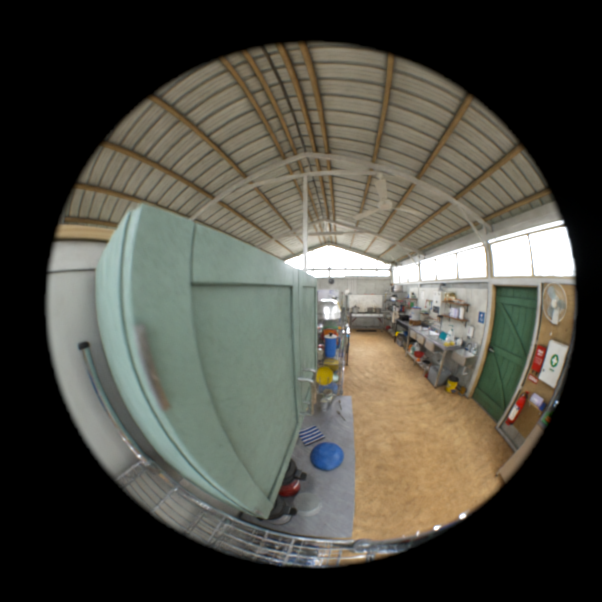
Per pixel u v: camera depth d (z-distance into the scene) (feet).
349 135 4.007
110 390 0.289
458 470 1.555
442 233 8.494
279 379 0.850
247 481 0.323
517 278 2.685
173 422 0.176
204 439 0.238
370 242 17.638
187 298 0.268
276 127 3.764
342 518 0.762
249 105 2.165
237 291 0.485
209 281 0.333
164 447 0.224
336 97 2.027
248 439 0.454
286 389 0.967
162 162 2.674
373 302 23.062
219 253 0.361
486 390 4.075
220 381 0.377
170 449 0.201
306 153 5.621
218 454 0.260
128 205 3.166
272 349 0.771
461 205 4.512
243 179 6.319
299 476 1.269
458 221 6.146
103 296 0.189
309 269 24.268
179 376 0.227
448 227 7.386
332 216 13.938
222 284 0.409
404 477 2.479
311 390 1.190
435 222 7.780
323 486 1.530
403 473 2.673
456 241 7.918
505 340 3.555
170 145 2.168
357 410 6.857
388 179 6.154
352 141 4.346
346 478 1.674
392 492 2.010
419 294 13.474
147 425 0.220
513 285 2.979
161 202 4.757
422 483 1.891
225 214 9.136
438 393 6.690
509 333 3.333
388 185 6.675
